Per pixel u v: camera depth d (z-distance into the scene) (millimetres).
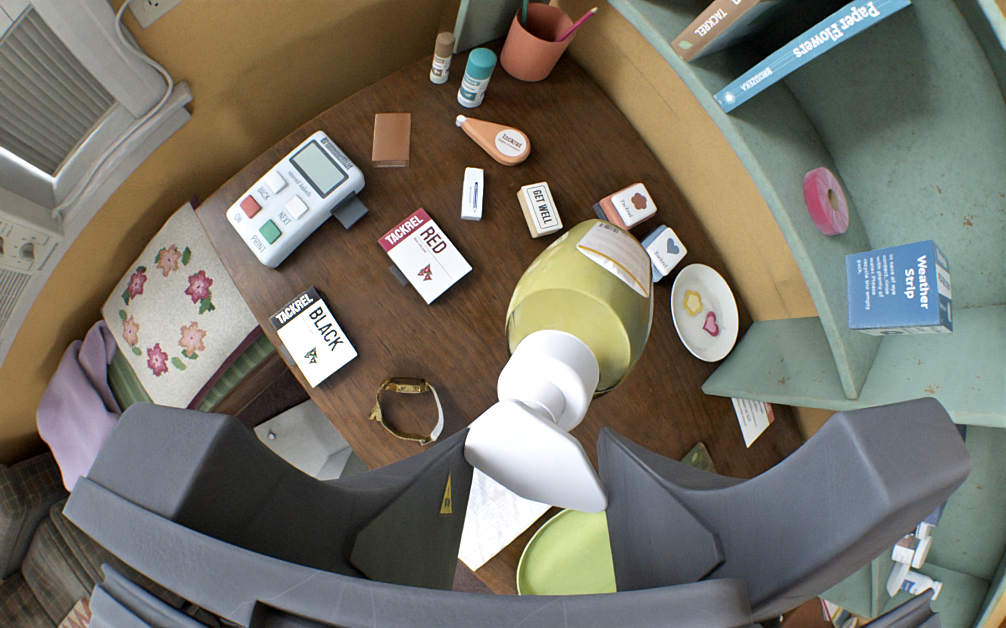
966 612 186
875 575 358
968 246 186
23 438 511
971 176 148
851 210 307
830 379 355
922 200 222
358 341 451
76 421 488
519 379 135
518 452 112
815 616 640
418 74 472
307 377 419
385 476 77
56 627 374
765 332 544
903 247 224
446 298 477
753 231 521
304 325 420
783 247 486
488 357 488
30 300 359
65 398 489
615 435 117
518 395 126
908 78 158
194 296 552
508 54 466
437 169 477
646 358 541
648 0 248
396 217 464
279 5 410
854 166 282
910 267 218
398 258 447
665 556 64
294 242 411
